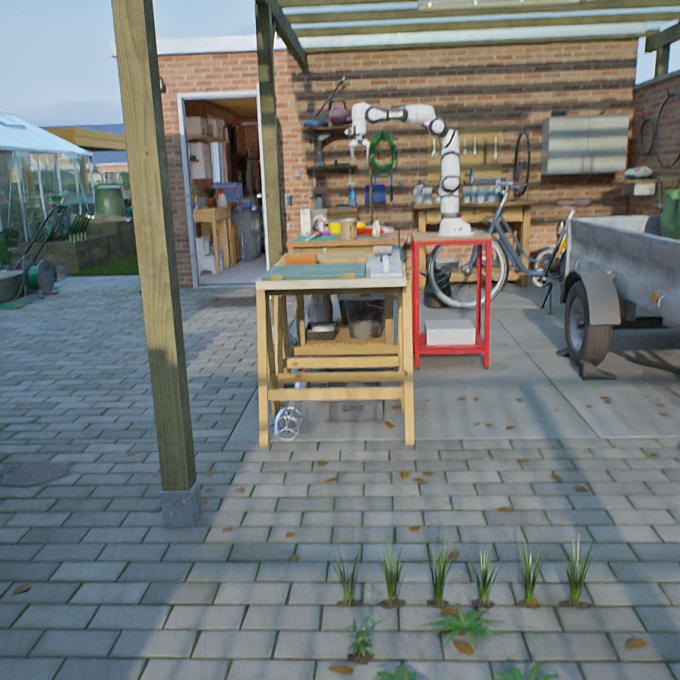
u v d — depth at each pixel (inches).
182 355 90.77
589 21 240.32
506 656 67.20
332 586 79.54
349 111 283.24
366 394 121.51
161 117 83.74
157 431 91.01
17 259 339.53
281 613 74.85
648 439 119.21
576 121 268.31
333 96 282.00
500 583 79.03
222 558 86.22
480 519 93.78
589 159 271.59
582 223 178.67
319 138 279.15
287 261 130.11
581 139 269.88
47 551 89.22
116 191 451.88
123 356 188.41
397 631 71.79
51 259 363.68
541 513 94.73
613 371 159.46
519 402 140.27
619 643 68.35
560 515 93.99
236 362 178.95
